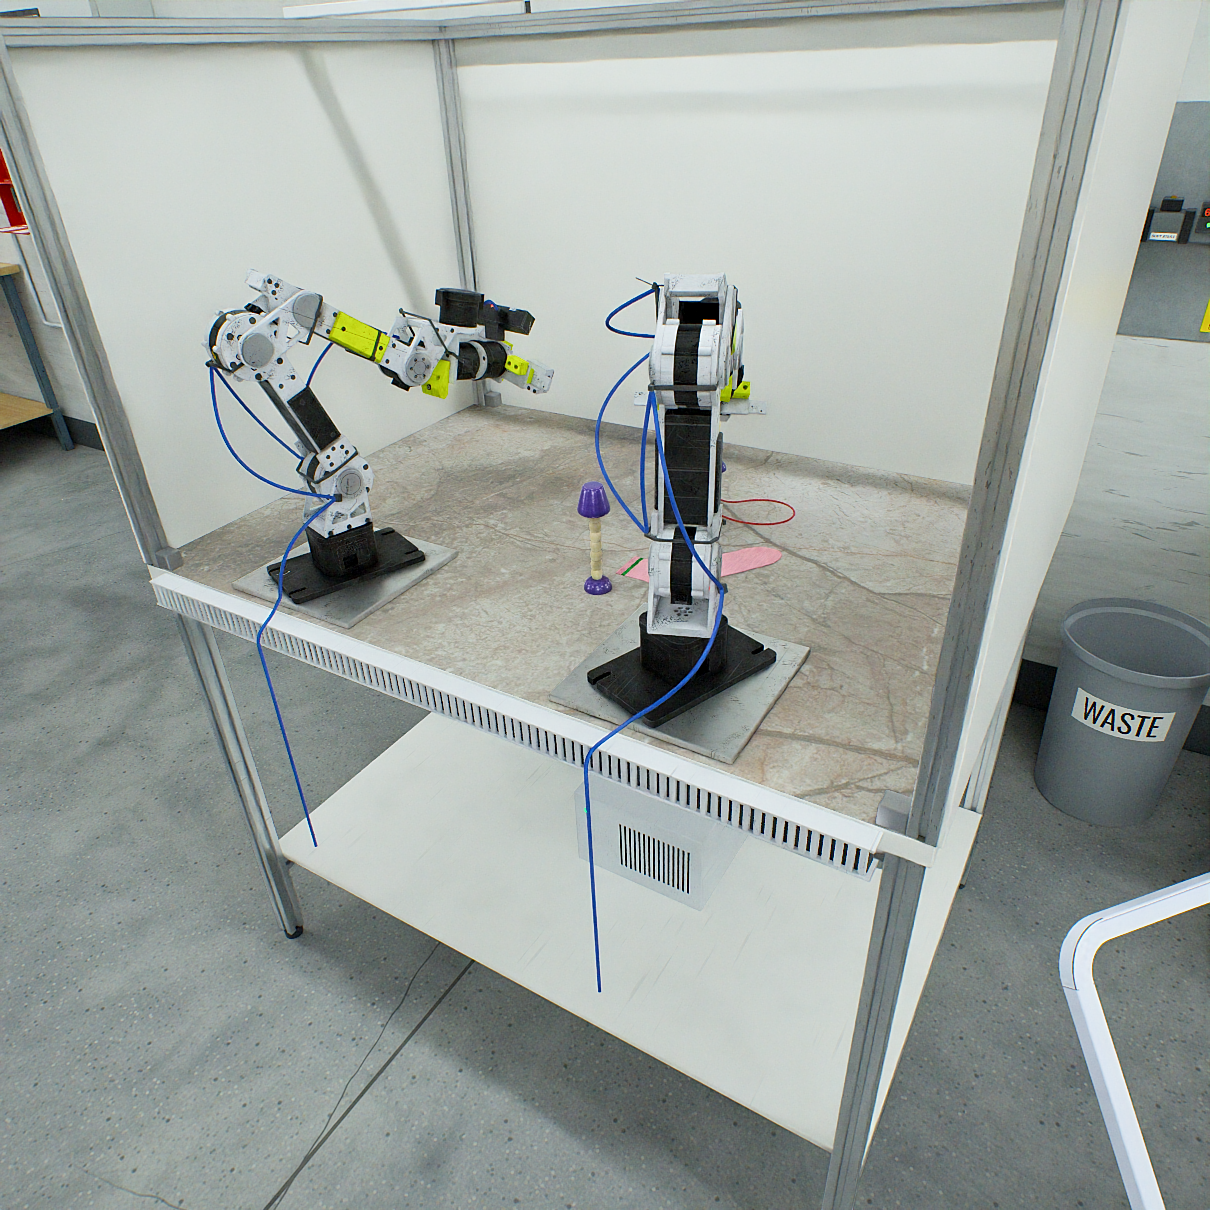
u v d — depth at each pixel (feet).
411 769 6.601
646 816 5.303
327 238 5.234
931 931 5.221
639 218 5.472
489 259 6.186
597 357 6.096
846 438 5.432
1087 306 2.518
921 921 5.283
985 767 5.845
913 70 4.375
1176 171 5.797
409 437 6.199
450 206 6.029
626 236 5.572
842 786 3.113
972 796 5.970
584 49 5.169
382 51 5.244
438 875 5.729
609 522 4.946
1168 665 6.832
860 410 5.305
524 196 5.816
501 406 6.678
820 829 2.960
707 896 5.444
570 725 3.472
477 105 5.690
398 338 4.505
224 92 4.483
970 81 4.275
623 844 5.491
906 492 5.123
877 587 4.242
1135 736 6.349
